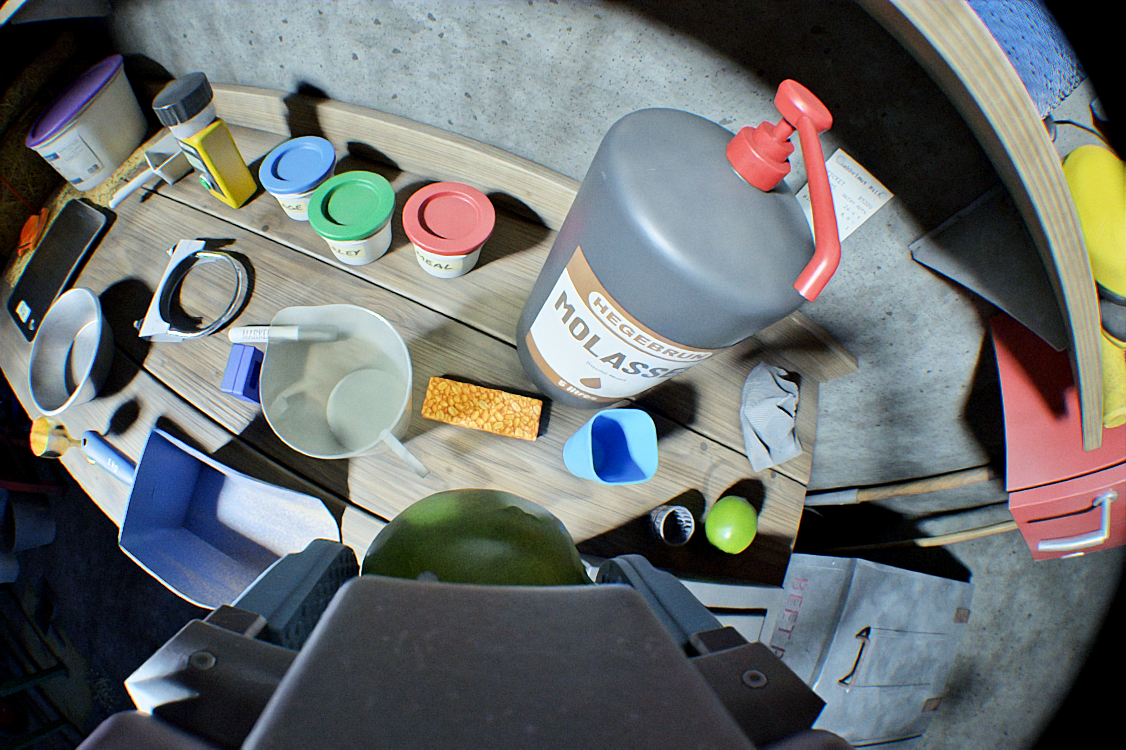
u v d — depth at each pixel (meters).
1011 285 0.110
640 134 0.173
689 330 0.194
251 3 0.261
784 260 0.161
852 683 0.368
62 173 0.327
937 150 0.145
